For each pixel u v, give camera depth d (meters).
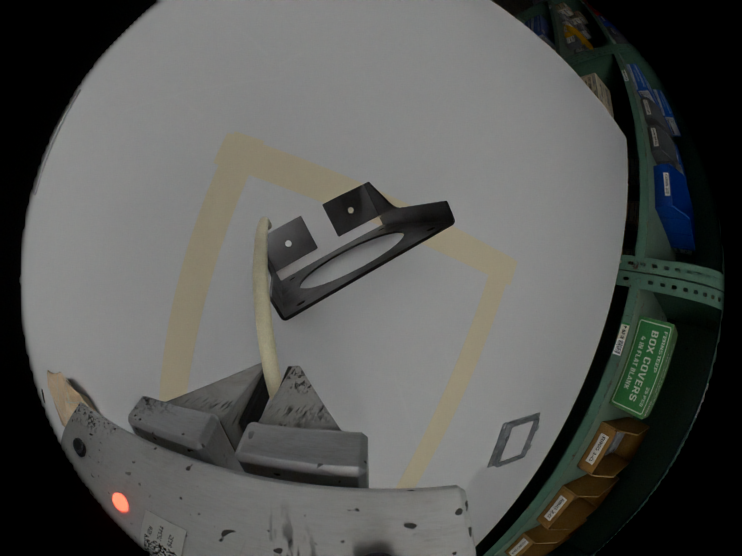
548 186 0.392
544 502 0.473
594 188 0.436
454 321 0.364
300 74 0.269
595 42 0.914
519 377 0.420
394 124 0.309
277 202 0.284
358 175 0.305
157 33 0.186
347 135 0.296
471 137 0.340
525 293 0.398
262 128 0.268
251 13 0.231
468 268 0.361
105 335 0.236
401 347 0.346
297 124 0.278
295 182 0.287
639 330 0.462
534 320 0.412
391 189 0.318
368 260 0.321
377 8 0.277
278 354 0.304
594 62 0.637
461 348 0.373
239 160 0.266
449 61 0.318
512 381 0.415
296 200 0.290
